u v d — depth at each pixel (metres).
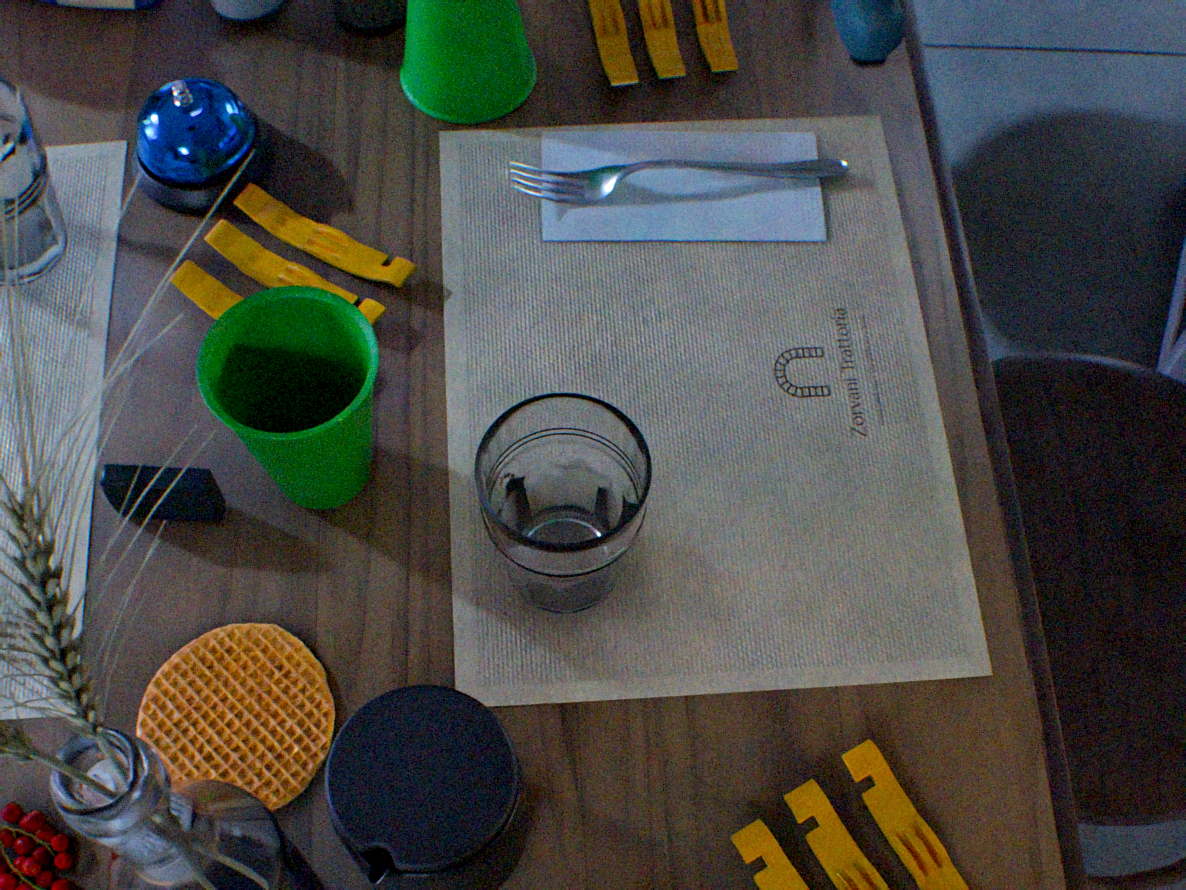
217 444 0.726
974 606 0.697
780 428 0.735
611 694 0.676
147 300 0.761
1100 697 0.996
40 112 0.813
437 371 0.745
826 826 0.644
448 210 0.787
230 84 0.823
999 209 1.734
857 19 0.604
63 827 0.646
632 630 0.689
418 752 0.567
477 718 0.573
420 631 0.687
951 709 0.676
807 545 0.709
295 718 0.664
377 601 0.693
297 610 0.690
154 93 0.762
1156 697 0.996
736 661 0.684
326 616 0.689
